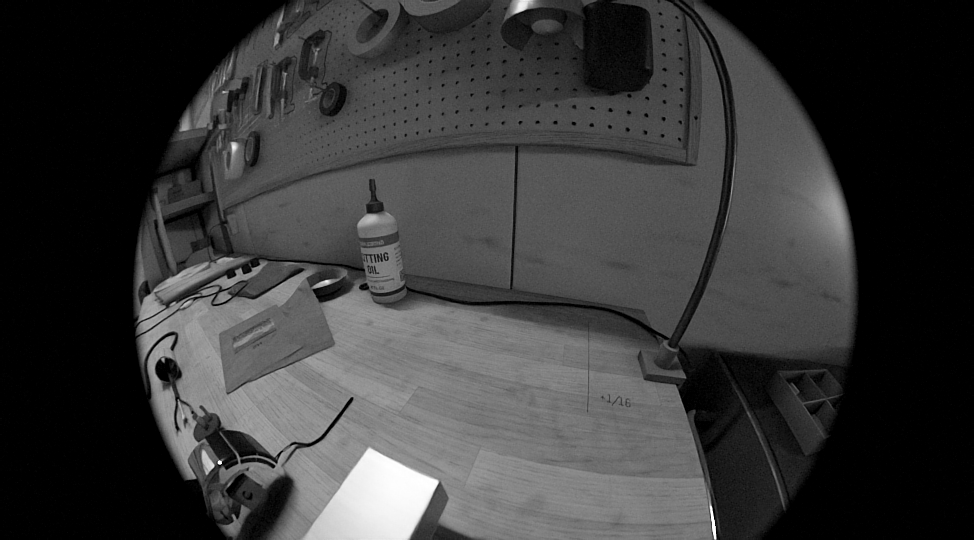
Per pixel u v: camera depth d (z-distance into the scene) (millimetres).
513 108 273
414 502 69
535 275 412
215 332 256
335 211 488
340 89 289
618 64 155
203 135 480
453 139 315
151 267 597
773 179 194
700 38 140
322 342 270
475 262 437
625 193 303
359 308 358
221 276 502
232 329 270
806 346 257
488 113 286
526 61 233
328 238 537
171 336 213
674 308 353
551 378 238
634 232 324
